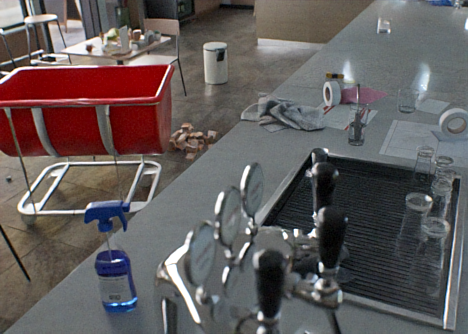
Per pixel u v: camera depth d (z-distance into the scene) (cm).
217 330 55.3
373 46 304.0
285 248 66.6
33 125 275.9
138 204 311.3
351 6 618.5
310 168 177.7
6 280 270.1
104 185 359.3
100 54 401.8
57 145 285.0
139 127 275.3
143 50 408.6
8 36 576.6
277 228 71.5
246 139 190.2
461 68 259.0
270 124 201.2
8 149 288.4
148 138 279.9
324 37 651.5
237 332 55.3
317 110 212.5
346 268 129.2
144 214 146.0
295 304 111.4
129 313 110.6
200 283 55.8
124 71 322.0
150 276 121.5
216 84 550.1
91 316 110.2
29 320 109.7
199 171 168.5
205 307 57.6
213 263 58.3
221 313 56.6
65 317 110.2
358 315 107.8
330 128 196.8
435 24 350.9
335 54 290.9
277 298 48.6
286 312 109.3
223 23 834.7
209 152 181.2
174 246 131.8
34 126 276.2
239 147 184.1
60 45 731.7
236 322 55.2
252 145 185.3
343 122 201.2
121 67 320.7
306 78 252.7
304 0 640.5
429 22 357.0
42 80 326.0
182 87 547.5
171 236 135.9
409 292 120.3
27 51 607.3
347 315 108.0
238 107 488.2
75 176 372.8
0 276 273.2
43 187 359.6
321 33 650.8
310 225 146.4
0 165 393.1
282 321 107.0
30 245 297.7
